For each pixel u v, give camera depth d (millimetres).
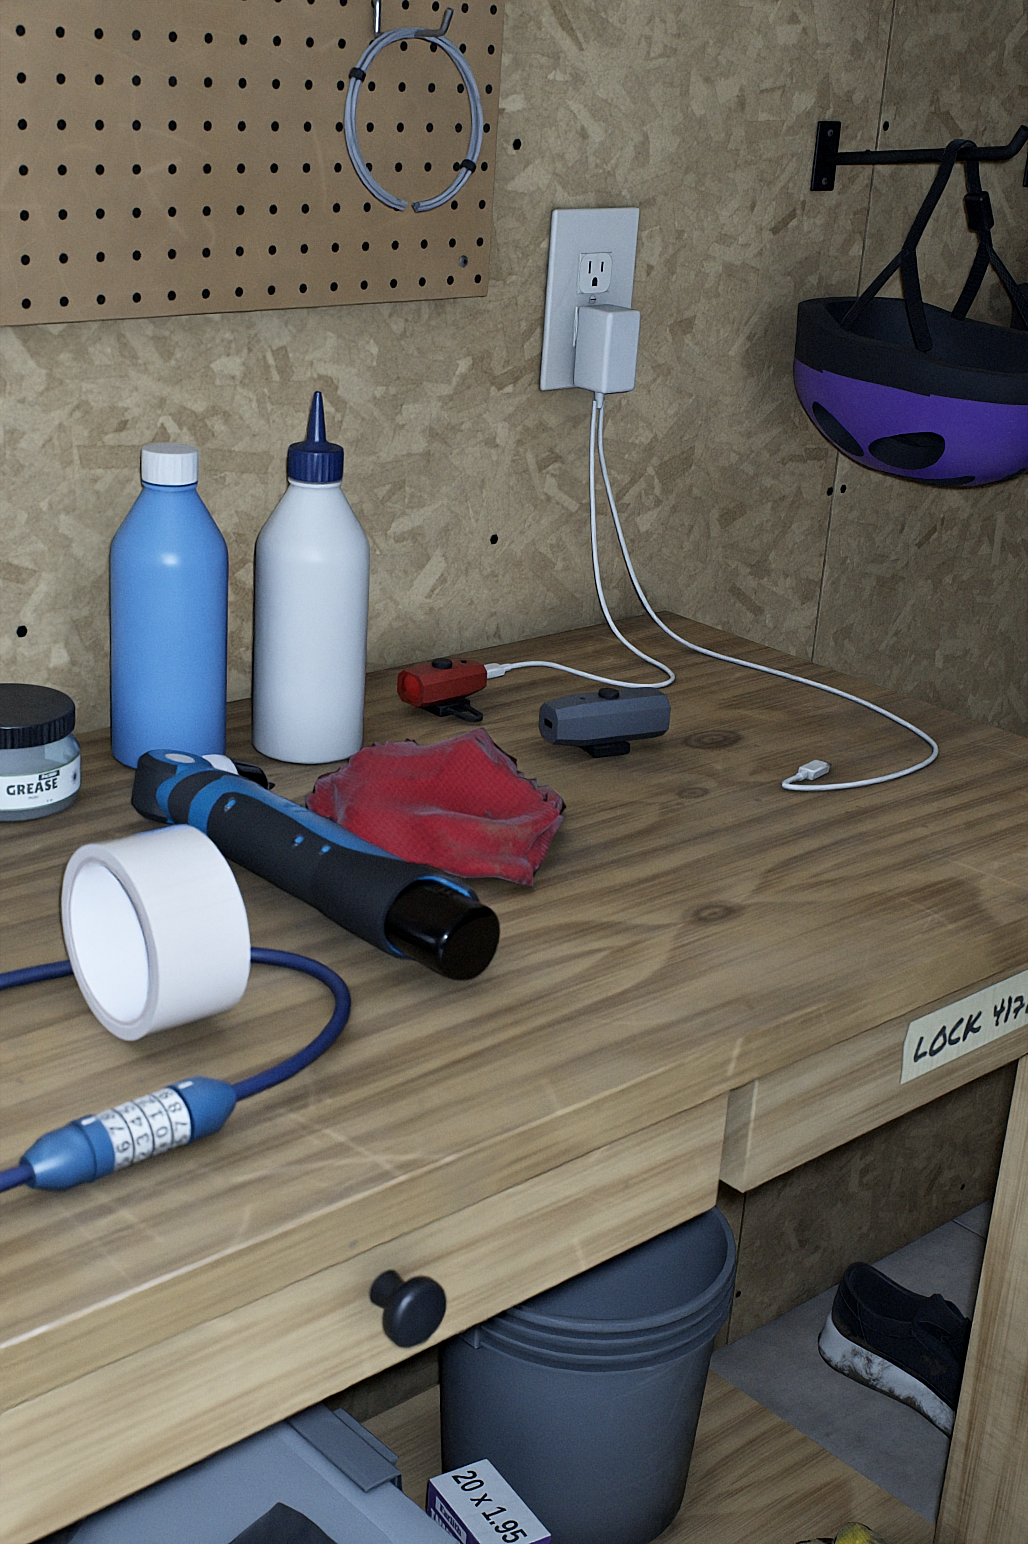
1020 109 1816
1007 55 1780
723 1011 1025
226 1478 1307
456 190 1322
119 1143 842
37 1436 796
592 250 1514
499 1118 914
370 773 1187
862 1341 2108
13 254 1185
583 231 1502
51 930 1062
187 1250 805
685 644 1586
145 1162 862
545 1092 938
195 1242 811
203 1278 802
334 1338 897
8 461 1250
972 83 1760
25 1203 828
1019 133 1518
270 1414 884
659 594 1694
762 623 1799
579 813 1259
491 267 1461
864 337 1573
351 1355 909
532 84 1433
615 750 1356
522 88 1428
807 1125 1107
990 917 1152
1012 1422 1506
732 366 1667
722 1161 1092
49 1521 815
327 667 1284
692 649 1591
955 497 1937
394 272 1376
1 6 1134
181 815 1152
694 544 1704
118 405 1290
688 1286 1659
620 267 1538
